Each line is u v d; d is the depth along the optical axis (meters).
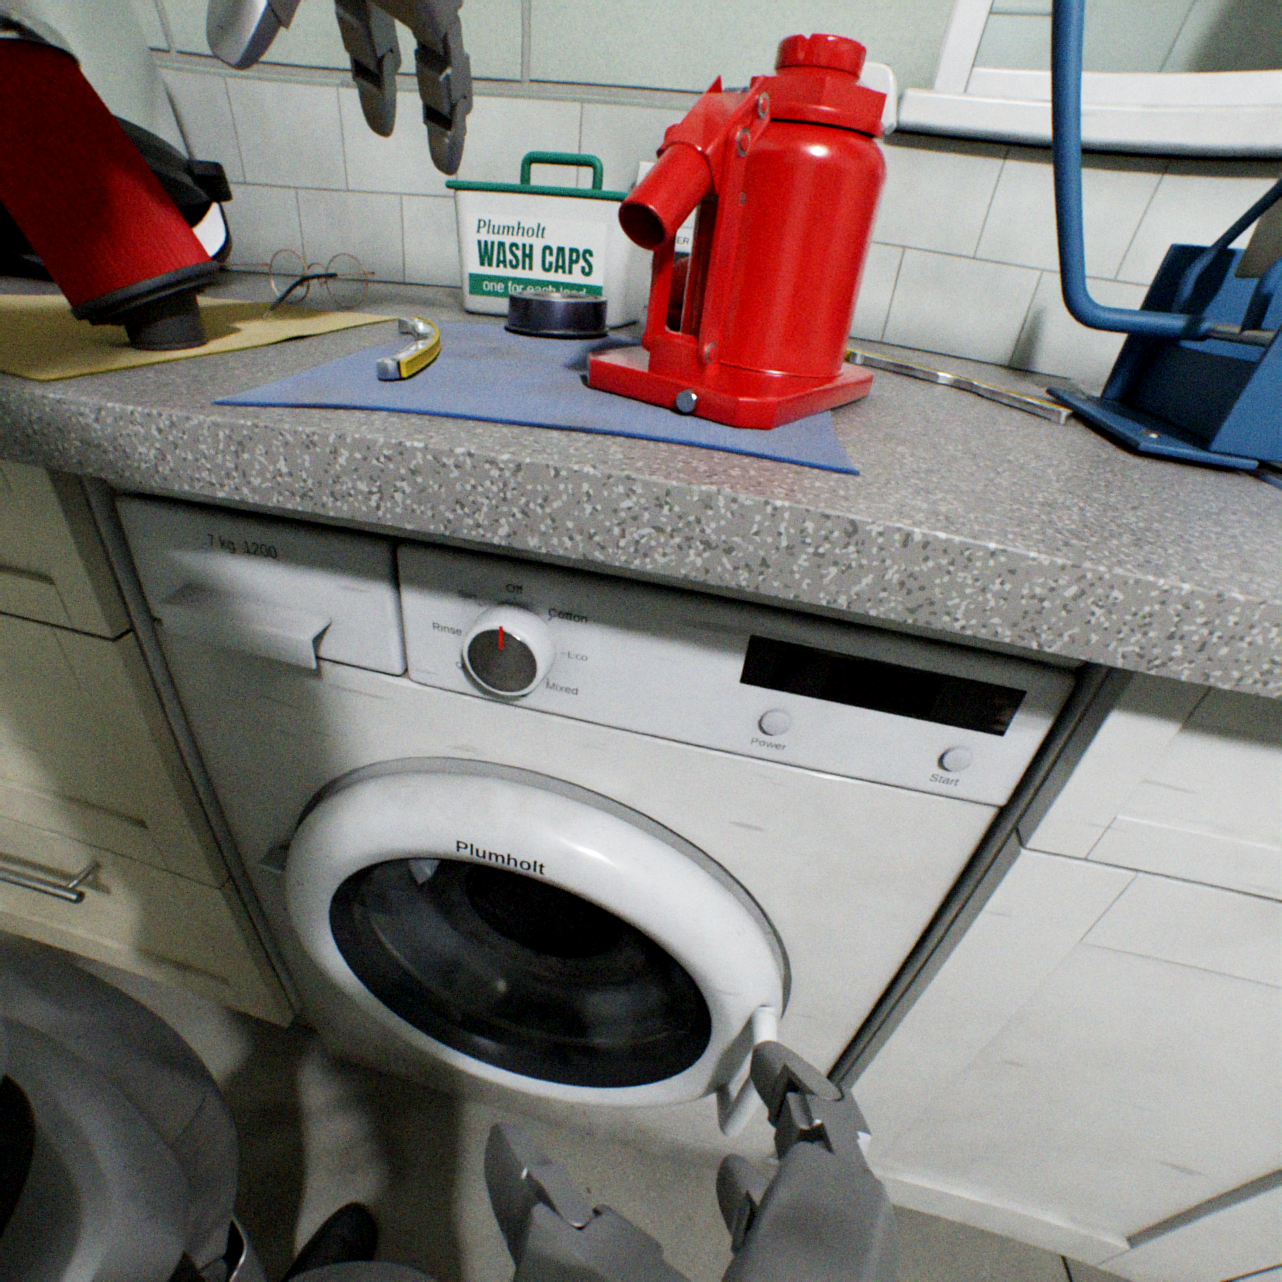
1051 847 0.355
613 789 0.442
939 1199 0.635
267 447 0.278
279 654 0.401
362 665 0.426
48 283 0.594
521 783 0.470
